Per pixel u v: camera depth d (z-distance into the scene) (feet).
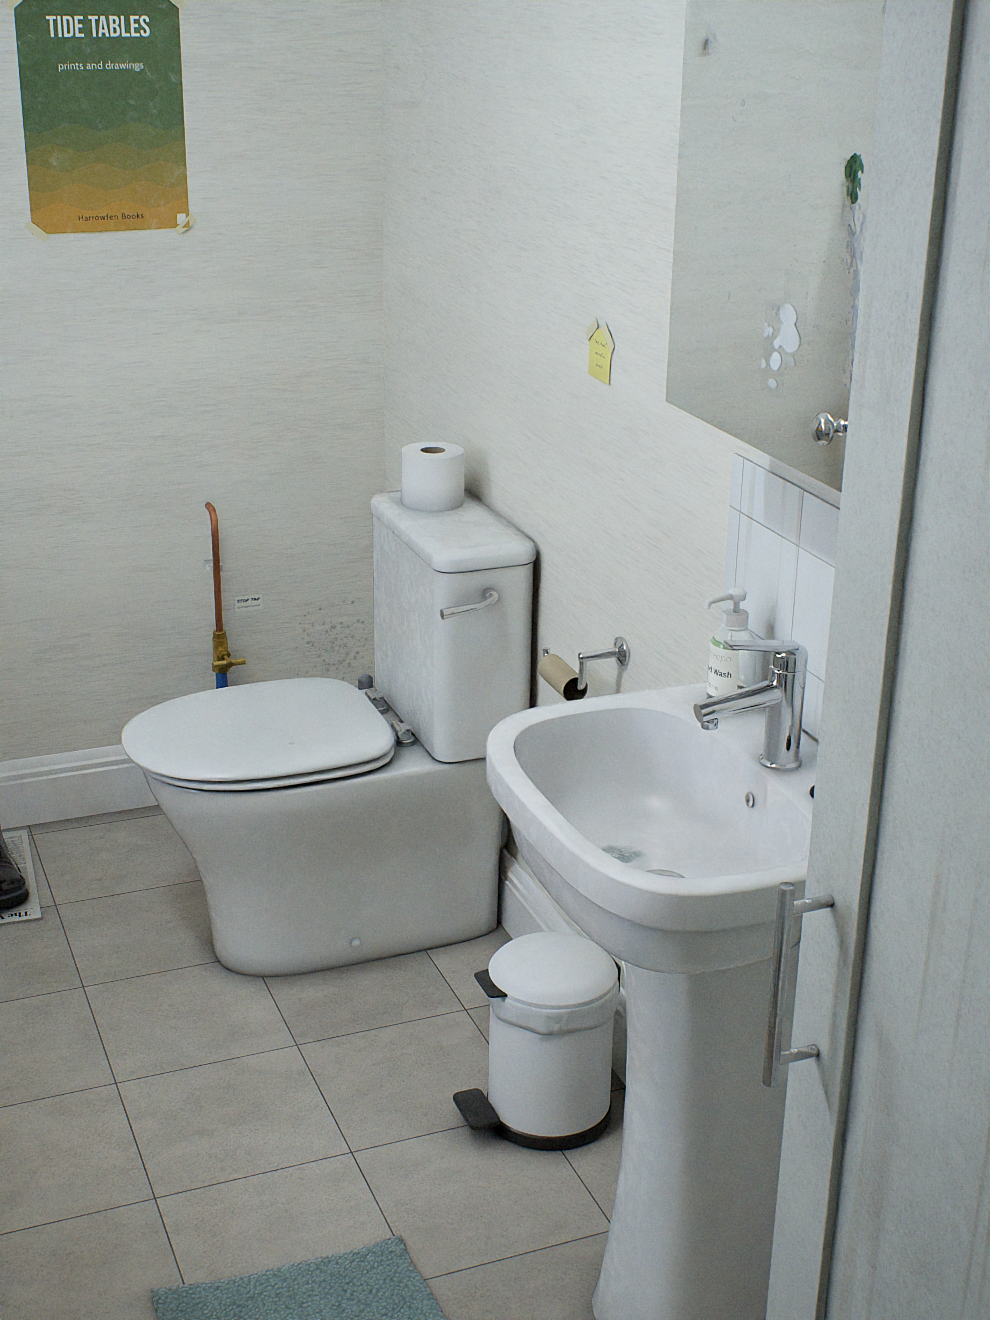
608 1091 9.268
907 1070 4.087
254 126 11.272
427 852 10.560
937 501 3.701
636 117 8.249
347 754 9.982
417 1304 8.090
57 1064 9.765
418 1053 9.914
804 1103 4.508
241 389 11.849
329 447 12.226
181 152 11.156
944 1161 3.992
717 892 6.235
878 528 3.869
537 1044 8.919
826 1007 4.343
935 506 3.710
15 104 10.702
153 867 11.802
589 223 8.861
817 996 4.377
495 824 10.728
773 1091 7.461
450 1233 8.560
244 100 11.192
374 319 12.020
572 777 7.689
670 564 8.507
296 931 10.486
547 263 9.400
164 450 11.800
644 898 6.266
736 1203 7.607
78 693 12.180
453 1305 8.115
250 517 12.192
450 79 10.353
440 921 10.852
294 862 10.221
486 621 9.950
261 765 9.824
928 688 3.817
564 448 9.500
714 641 7.581
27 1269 8.286
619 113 8.405
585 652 9.043
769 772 7.114
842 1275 4.492
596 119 8.640
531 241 9.559
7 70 10.619
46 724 12.174
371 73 11.428
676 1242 7.592
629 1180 7.732
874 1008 4.187
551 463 9.688
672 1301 7.679
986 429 3.519
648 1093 7.450
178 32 10.898
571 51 8.803
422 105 10.834
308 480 12.254
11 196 10.879
